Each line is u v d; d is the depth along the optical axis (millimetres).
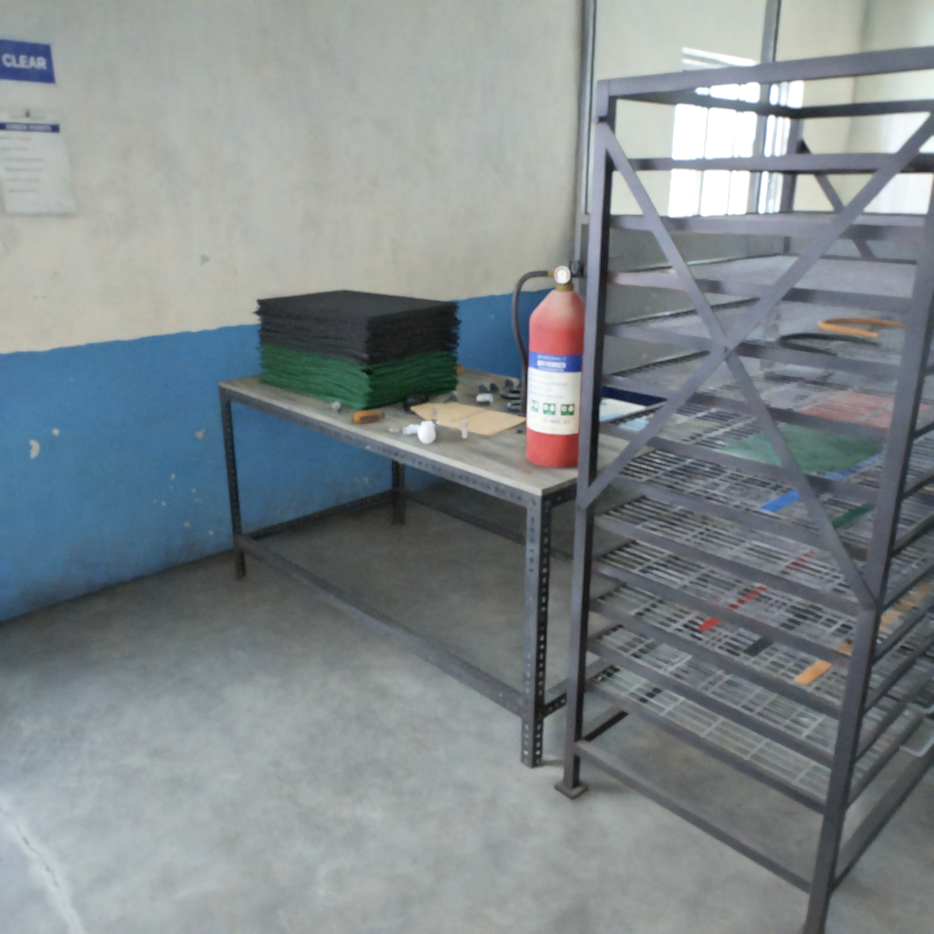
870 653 1413
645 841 1892
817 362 1395
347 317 2509
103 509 2988
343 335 2549
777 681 1594
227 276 3111
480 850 1865
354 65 3276
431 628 2798
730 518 1580
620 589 1979
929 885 1776
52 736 2244
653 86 1469
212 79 2903
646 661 2609
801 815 1972
